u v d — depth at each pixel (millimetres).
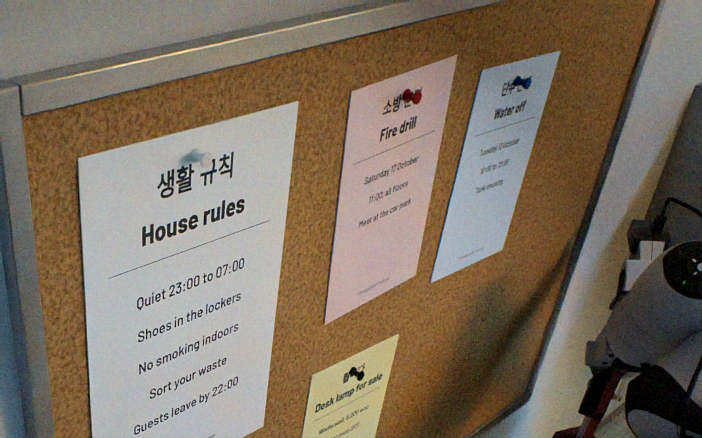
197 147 536
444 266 834
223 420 706
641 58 896
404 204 731
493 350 1027
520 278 976
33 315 509
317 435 829
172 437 670
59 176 478
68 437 590
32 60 447
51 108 448
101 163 492
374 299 778
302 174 621
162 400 638
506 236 898
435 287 847
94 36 465
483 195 817
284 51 542
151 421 642
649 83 984
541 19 736
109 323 560
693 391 774
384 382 870
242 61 522
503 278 945
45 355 532
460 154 755
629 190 1106
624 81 907
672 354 816
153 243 551
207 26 514
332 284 716
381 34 604
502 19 696
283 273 665
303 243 663
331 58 581
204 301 615
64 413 576
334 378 797
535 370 1149
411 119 676
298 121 590
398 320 829
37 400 546
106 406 599
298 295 694
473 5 652
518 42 730
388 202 712
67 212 495
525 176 860
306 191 634
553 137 860
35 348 523
